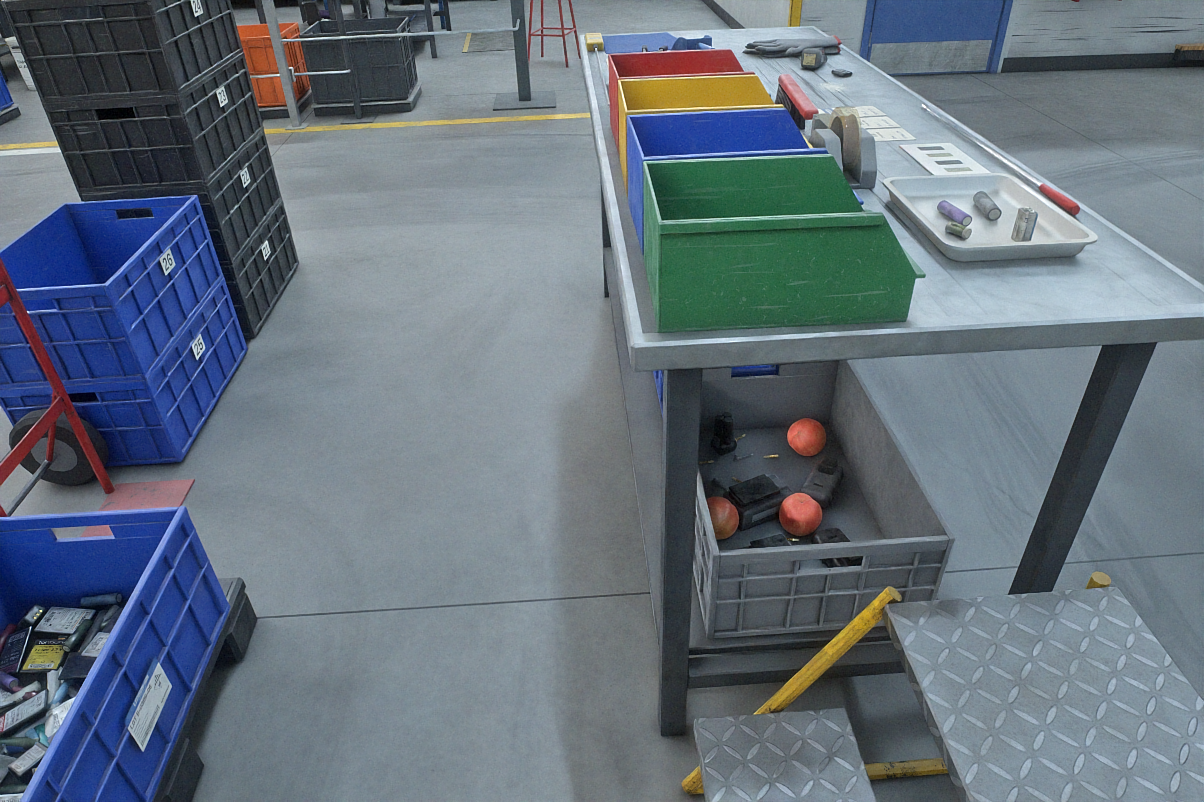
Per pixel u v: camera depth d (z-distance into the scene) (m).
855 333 0.939
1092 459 1.143
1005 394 2.342
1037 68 5.547
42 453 2.037
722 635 1.392
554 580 1.798
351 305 2.925
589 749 1.456
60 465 2.063
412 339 2.706
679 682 1.380
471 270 3.138
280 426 2.314
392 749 1.466
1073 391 2.344
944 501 1.972
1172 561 1.785
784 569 1.318
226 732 1.503
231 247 2.592
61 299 1.886
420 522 1.966
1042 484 2.012
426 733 1.492
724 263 0.899
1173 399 2.296
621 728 1.490
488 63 6.217
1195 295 0.989
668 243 0.882
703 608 1.436
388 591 1.784
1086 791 0.879
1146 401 2.292
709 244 0.885
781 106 1.237
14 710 1.296
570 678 1.583
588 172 4.045
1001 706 0.970
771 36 2.388
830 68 2.030
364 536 1.930
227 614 1.545
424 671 1.606
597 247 3.283
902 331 0.941
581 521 1.953
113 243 2.414
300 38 4.834
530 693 1.558
